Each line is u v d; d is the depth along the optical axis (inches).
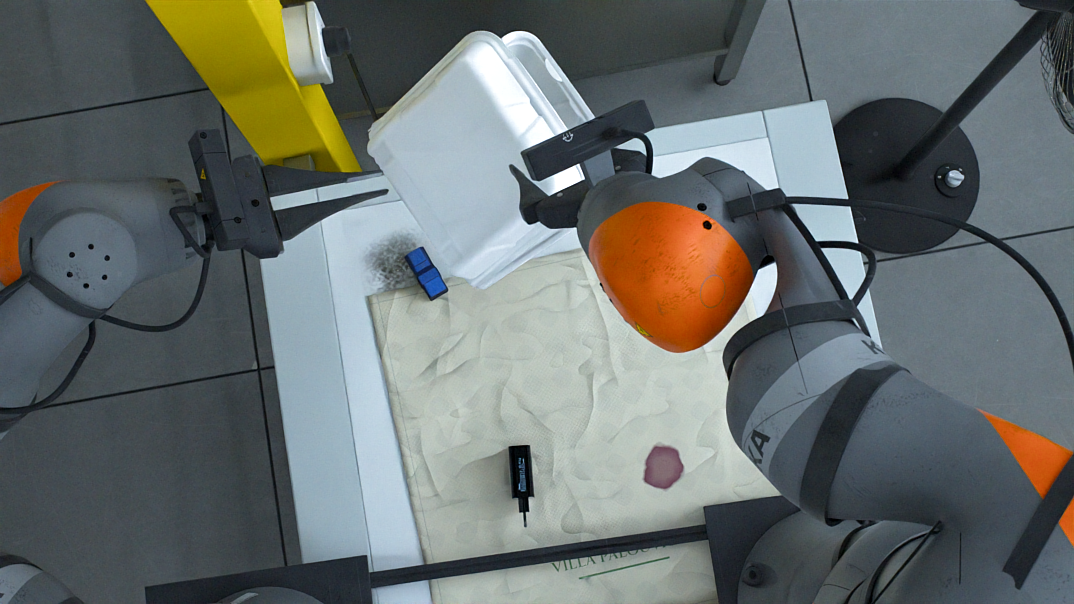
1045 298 107.68
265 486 105.56
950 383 106.51
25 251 52.11
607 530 69.73
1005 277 108.03
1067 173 109.57
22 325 52.11
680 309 43.76
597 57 102.68
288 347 71.71
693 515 69.83
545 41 102.95
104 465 105.99
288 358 71.60
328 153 77.14
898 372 40.63
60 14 112.97
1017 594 35.65
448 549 69.60
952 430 38.74
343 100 102.25
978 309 107.57
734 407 41.88
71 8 113.06
